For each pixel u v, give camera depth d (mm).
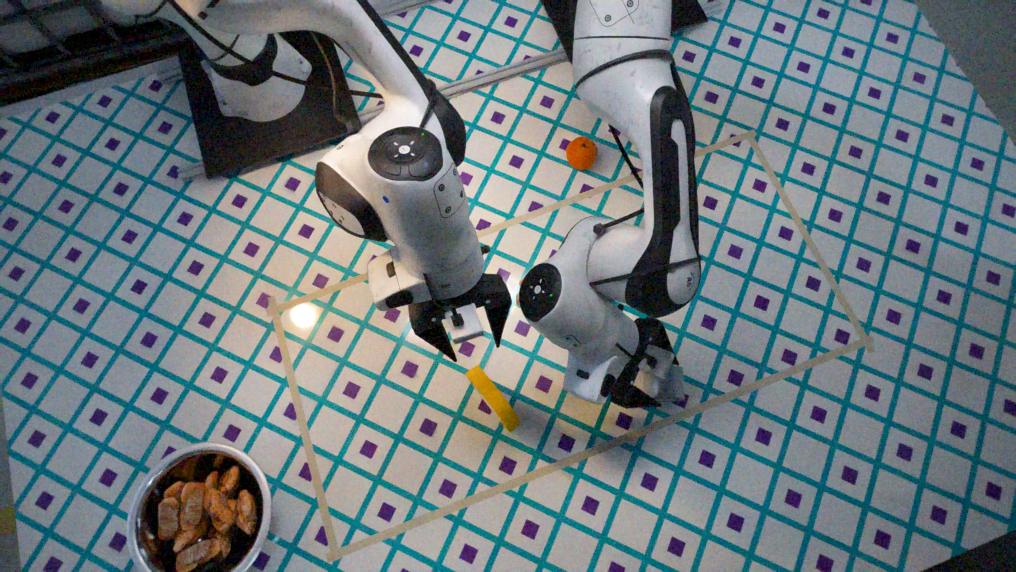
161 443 964
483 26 1208
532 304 712
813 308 1027
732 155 1117
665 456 955
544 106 1151
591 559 910
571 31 1171
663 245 660
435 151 551
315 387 990
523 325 1020
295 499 937
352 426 971
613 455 956
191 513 873
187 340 1015
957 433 963
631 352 791
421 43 1196
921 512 928
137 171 1112
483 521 927
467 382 992
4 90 2000
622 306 826
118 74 1181
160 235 1073
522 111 1147
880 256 1055
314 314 1028
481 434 966
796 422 970
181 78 1170
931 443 959
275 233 1073
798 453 955
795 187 1097
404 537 920
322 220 1081
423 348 1009
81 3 1711
